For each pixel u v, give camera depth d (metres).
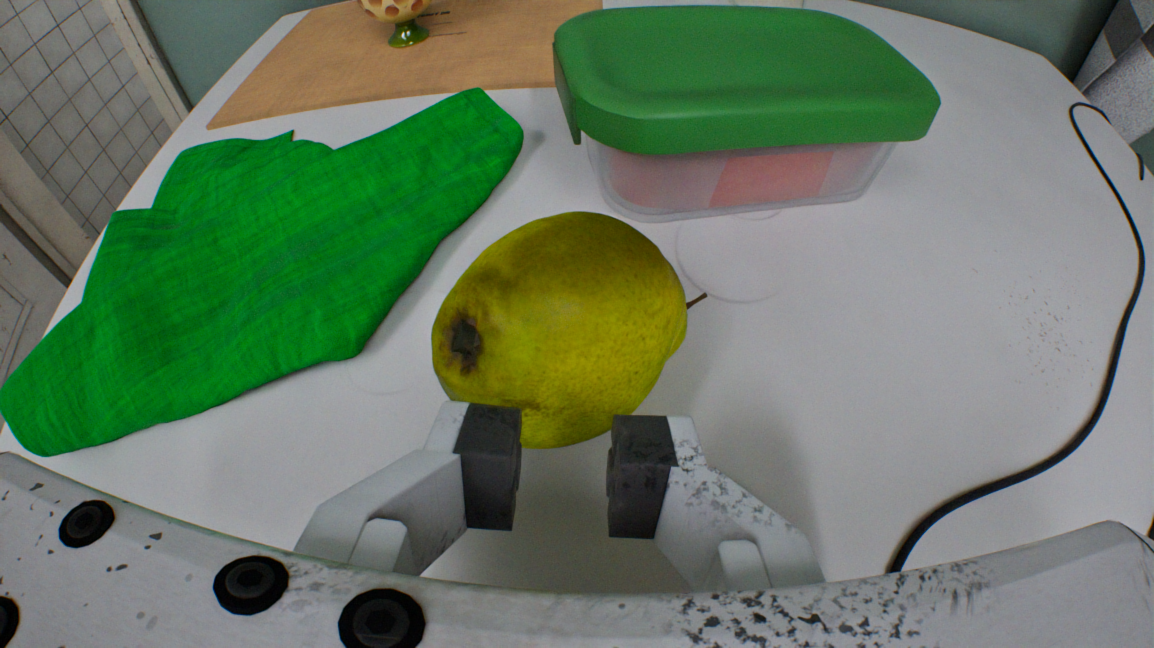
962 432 0.153
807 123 0.160
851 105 0.157
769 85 0.170
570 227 0.118
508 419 0.086
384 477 0.068
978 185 0.232
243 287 0.192
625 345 0.113
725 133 0.161
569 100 0.175
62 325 0.155
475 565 0.141
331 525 0.057
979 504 0.136
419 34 0.326
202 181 0.244
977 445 0.149
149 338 0.167
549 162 0.243
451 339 0.114
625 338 0.112
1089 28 0.328
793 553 0.057
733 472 0.154
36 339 0.743
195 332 0.179
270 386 0.178
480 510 0.081
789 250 0.206
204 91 0.499
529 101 0.277
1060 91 0.324
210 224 0.200
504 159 0.228
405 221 0.203
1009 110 0.288
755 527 0.062
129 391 0.154
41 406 0.139
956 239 0.208
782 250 0.206
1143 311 0.175
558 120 0.264
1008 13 0.355
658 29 0.198
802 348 0.178
